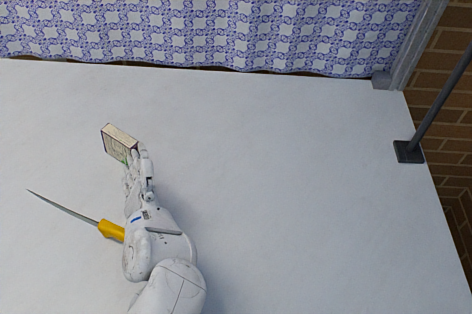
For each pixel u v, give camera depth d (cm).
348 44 106.5
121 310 73.4
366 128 103.9
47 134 96.3
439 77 118.9
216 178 91.8
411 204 90.9
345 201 90.3
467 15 103.6
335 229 86.0
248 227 85.0
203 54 111.3
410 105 127.6
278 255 81.6
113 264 78.4
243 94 108.5
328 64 112.5
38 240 80.4
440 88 122.1
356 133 102.6
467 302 78.3
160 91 107.2
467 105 127.1
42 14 101.9
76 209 85.0
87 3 98.7
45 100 102.7
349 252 83.0
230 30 105.7
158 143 96.8
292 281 78.6
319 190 91.6
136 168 82.2
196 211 86.5
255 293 76.8
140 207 71.7
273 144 98.8
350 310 76.0
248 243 82.8
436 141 140.2
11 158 91.6
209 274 78.4
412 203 91.1
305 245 83.3
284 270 79.8
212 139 98.5
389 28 103.8
